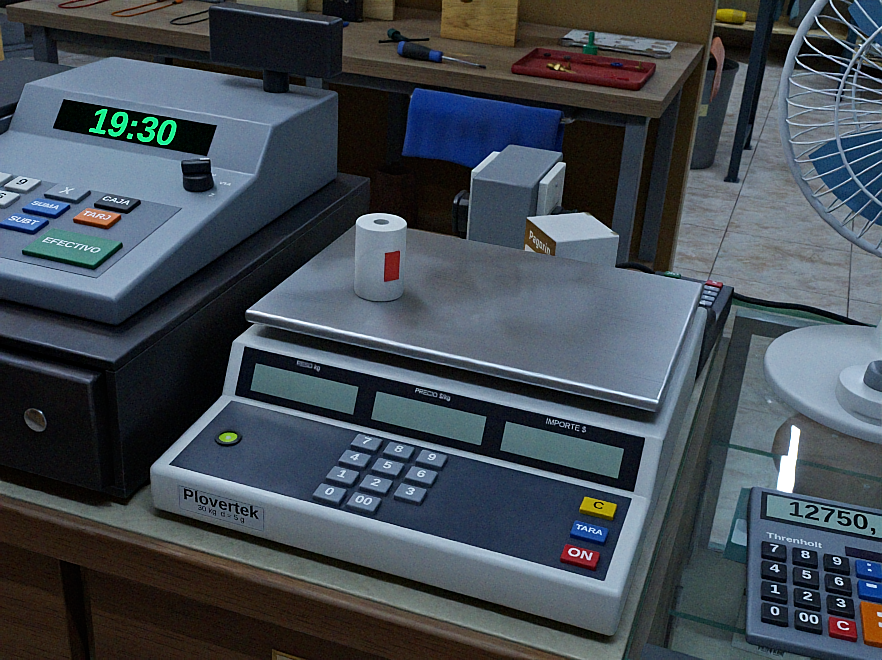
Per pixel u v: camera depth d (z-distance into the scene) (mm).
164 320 761
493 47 2501
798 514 766
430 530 683
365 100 3035
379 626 680
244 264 856
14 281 759
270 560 716
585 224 988
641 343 792
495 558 665
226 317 838
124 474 744
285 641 733
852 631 666
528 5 2778
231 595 713
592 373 746
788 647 662
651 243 2846
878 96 5971
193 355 801
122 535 730
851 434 898
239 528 723
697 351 884
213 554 720
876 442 890
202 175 865
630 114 2222
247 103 956
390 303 827
